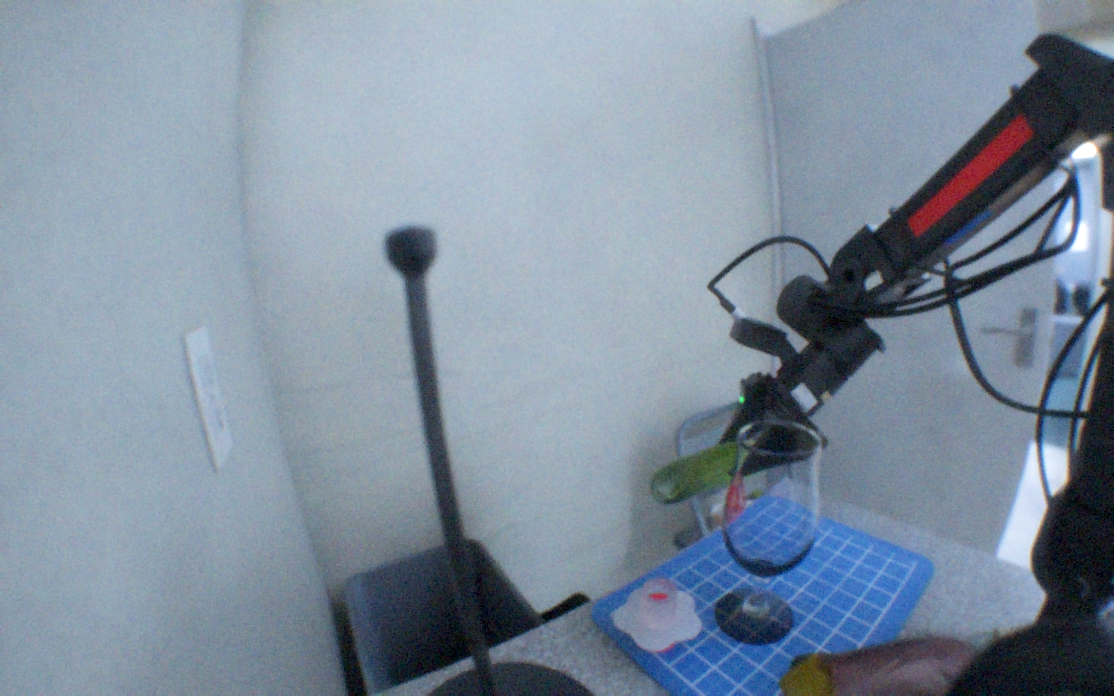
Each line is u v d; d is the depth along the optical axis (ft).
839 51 3.565
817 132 4.068
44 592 0.237
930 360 3.417
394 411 2.731
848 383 4.280
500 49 2.752
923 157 3.134
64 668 0.221
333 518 2.575
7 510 0.221
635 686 0.899
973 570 0.992
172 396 0.750
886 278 1.026
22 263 0.291
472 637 0.660
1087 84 0.414
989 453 2.931
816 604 1.053
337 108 2.273
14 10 0.211
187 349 0.875
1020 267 0.712
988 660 0.271
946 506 3.316
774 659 0.901
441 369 2.870
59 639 0.232
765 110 4.390
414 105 2.518
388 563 2.590
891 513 3.879
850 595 1.053
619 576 4.081
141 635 0.381
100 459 0.417
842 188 3.970
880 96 3.339
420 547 2.929
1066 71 0.444
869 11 3.137
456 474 3.019
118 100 0.518
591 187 3.312
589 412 3.583
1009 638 0.266
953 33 2.532
